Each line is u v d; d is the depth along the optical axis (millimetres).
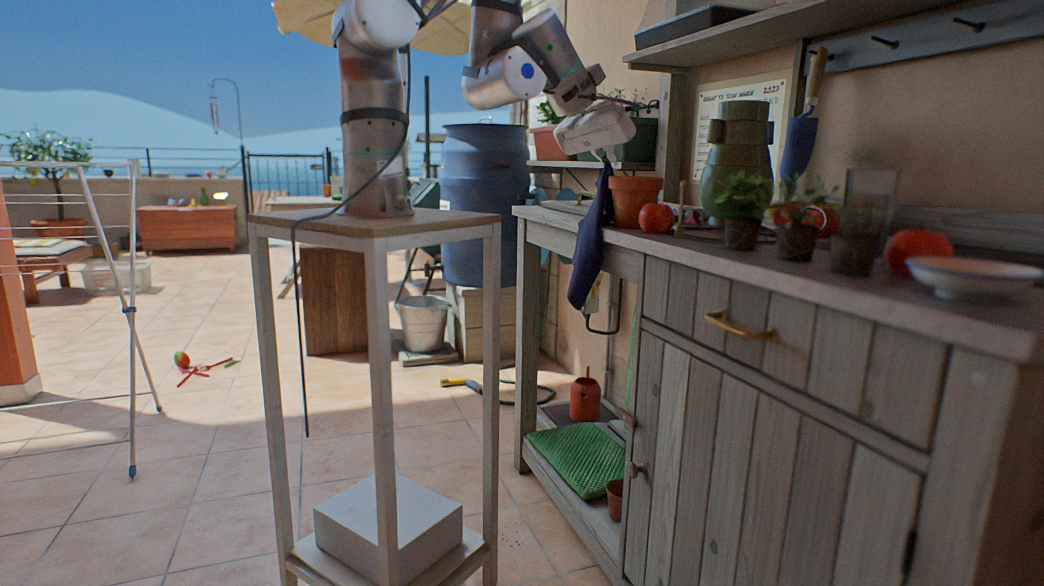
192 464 1975
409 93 1134
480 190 2818
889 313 622
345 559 1279
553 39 1100
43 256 4056
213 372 2819
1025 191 995
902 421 634
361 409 2433
